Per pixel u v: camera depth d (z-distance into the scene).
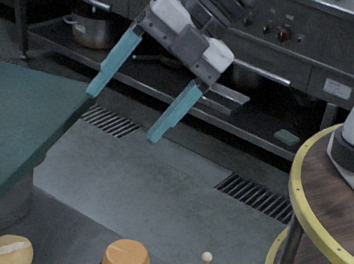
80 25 2.851
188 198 2.346
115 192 2.301
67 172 2.355
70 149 2.489
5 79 0.847
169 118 0.708
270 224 2.296
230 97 2.721
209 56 0.661
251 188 2.524
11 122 0.758
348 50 2.029
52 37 2.955
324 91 2.174
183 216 2.249
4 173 0.671
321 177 0.925
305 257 1.116
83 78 3.025
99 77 0.666
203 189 2.412
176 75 2.834
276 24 2.135
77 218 0.814
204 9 0.626
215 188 2.432
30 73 0.874
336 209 0.862
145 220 2.193
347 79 2.098
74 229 0.795
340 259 0.781
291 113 2.707
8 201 0.745
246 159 2.650
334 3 1.988
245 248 2.157
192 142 2.693
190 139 2.711
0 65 0.879
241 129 2.512
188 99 0.697
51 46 2.930
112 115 2.780
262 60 2.256
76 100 0.831
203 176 2.489
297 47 2.133
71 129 2.616
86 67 3.131
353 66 2.048
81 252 0.762
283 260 1.024
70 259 0.748
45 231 0.782
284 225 2.306
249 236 2.216
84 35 2.874
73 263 0.744
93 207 2.205
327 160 0.970
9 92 0.819
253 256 2.129
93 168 2.406
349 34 1.998
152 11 0.626
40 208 0.818
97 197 2.257
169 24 0.634
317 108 2.720
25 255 0.700
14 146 0.717
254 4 0.636
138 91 3.008
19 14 2.905
